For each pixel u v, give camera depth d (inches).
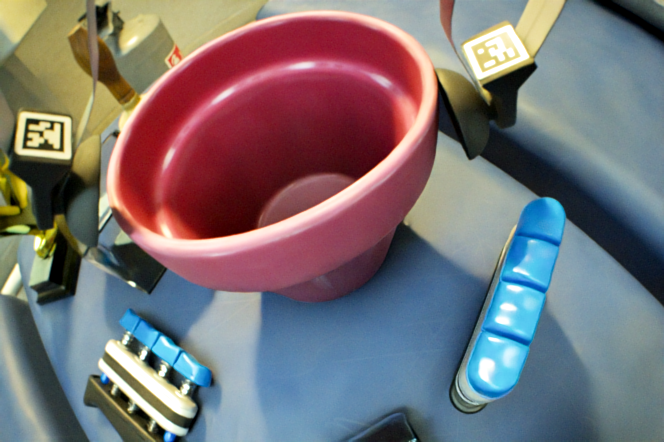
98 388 8.45
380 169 4.16
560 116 9.87
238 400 8.87
